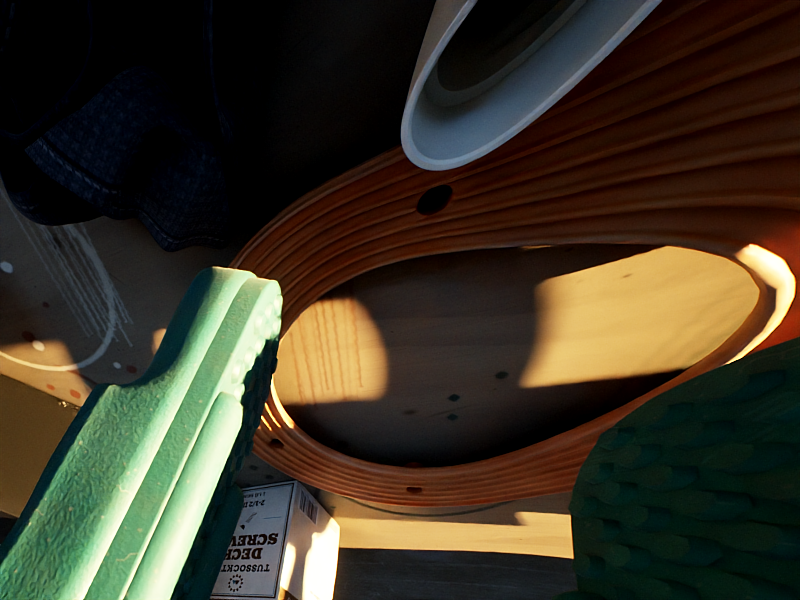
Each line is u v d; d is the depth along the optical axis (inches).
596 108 6.14
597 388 9.54
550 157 6.38
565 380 9.50
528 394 9.94
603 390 9.56
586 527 2.28
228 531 2.56
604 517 2.26
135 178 6.74
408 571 79.12
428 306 8.98
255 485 16.48
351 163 7.38
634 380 9.32
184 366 2.01
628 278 8.01
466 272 8.23
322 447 12.46
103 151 5.86
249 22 6.57
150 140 6.22
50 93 6.18
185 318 2.17
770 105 6.23
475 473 11.35
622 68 5.98
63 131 5.99
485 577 72.92
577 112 6.15
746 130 6.38
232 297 2.19
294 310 9.18
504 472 11.01
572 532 2.40
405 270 8.54
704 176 6.59
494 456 11.73
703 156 6.44
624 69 5.98
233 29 5.87
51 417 15.13
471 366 9.78
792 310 7.63
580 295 8.23
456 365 9.88
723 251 7.04
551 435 10.69
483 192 6.60
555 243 6.96
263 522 15.16
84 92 6.05
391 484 12.68
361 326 9.87
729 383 2.10
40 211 7.14
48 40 5.76
